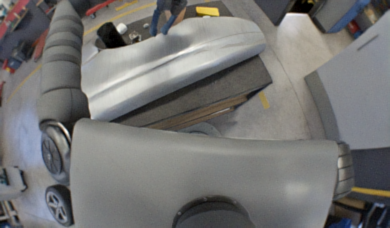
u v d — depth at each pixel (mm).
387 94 400
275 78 1530
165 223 90
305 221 83
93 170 100
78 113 189
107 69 535
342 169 124
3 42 983
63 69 174
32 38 1749
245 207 92
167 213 92
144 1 1908
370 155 627
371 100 605
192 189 98
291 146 107
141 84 525
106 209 91
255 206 93
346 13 1074
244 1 1891
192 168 102
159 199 96
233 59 589
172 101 638
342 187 110
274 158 103
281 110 1432
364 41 528
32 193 1054
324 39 1750
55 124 147
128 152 105
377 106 535
